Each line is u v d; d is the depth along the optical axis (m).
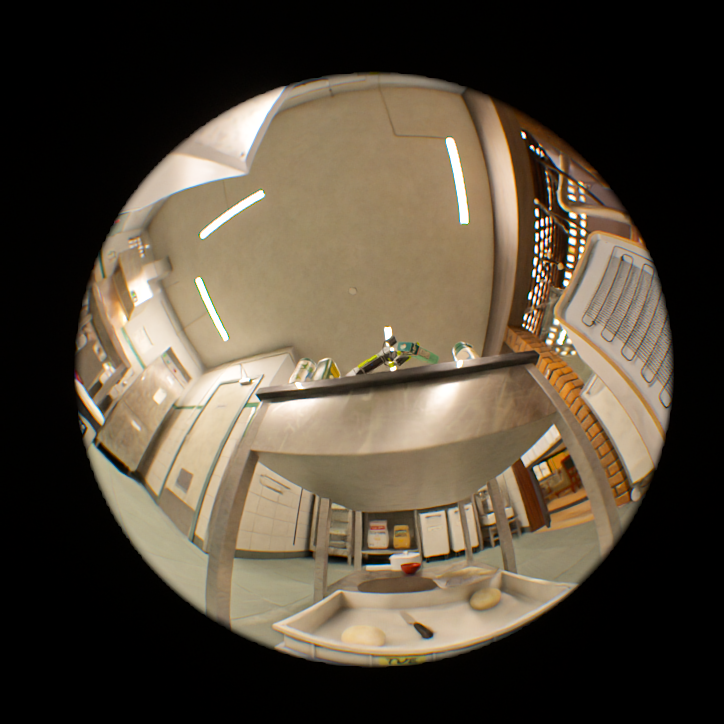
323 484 0.432
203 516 0.620
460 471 0.378
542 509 0.972
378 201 1.331
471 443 0.266
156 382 1.217
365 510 0.908
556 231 1.673
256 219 1.310
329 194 1.250
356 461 0.295
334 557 1.604
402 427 0.300
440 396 0.338
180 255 1.277
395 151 0.891
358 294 2.054
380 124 0.611
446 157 0.874
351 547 1.446
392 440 0.284
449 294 2.024
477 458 0.324
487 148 0.594
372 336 2.439
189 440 1.251
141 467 0.777
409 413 0.321
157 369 1.250
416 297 2.073
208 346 2.431
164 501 0.576
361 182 1.174
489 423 0.264
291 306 2.115
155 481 0.714
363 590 0.334
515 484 1.590
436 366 0.381
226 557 0.116
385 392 0.375
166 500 0.596
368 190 1.242
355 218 1.460
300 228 1.485
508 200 0.912
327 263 1.790
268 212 1.285
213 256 1.478
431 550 1.294
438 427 0.285
